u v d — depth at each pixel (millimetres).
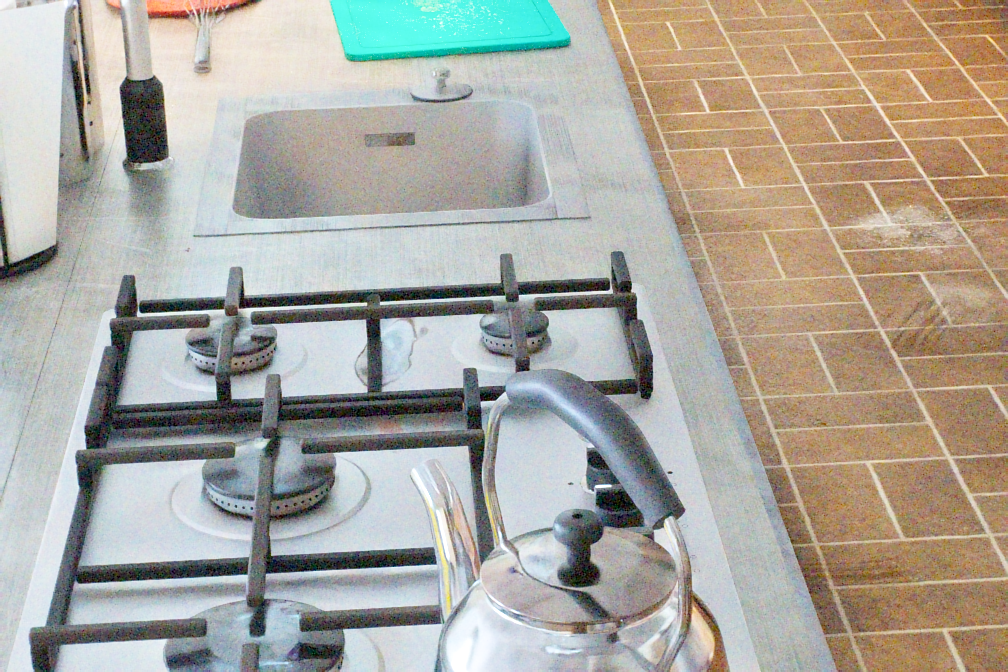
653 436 1737
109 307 2022
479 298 1999
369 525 1620
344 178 2556
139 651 1472
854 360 4108
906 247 4607
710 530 1597
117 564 1547
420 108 2535
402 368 1867
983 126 5290
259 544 1511
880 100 5493
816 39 5984
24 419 1813
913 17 6146
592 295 1887
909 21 6112
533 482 1673
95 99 2401
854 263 4536
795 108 5456
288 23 2858
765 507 1639
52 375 1890
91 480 1651
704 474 1690
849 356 4125
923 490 3640
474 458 1661
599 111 2494
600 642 1157
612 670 1153
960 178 4971
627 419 1133
